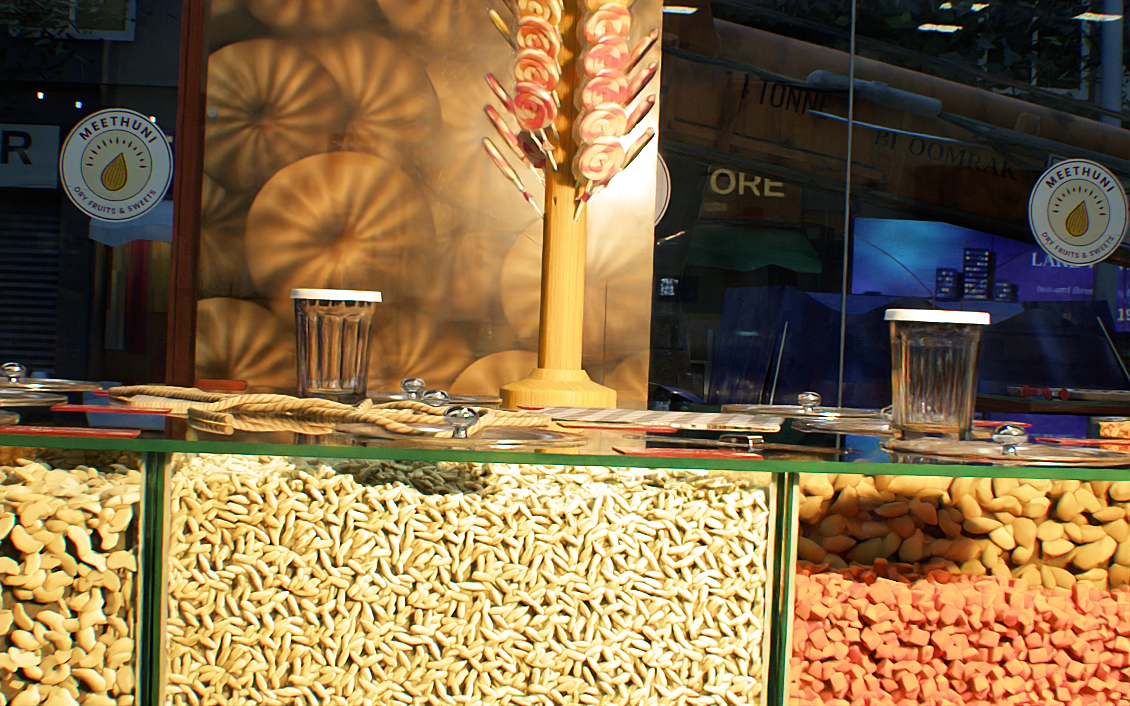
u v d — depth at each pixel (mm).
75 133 5187
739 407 2262
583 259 2296
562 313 2281
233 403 1724
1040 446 1651
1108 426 1883
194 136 3603
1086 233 5527
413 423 1613
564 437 1527
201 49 3602
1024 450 1650
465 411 1519
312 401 1717
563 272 2281
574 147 2280
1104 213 5532
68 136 5185
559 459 1367
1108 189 5533
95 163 5195
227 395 1812
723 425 1814
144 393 1877
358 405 1734
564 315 2282
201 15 3601
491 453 1361
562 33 2280
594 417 1880
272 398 1749
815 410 2312
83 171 5191
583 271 2298
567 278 2282
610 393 2277
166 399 1824
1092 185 5527
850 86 5439
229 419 1544
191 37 3599
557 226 2282
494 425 1669
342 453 1349
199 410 1597
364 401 1691
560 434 1558
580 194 2286
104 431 1372
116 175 5202
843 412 2298
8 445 1322
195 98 3602
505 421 1673
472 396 2255
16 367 2124
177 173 3601
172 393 1844
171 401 1789
